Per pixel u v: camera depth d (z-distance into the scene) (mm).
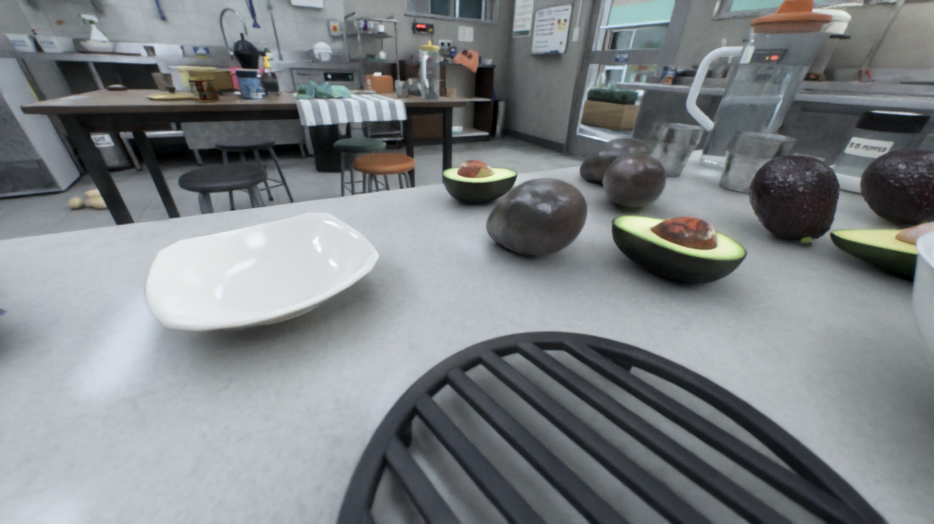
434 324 223
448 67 4467
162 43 3151
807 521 131
